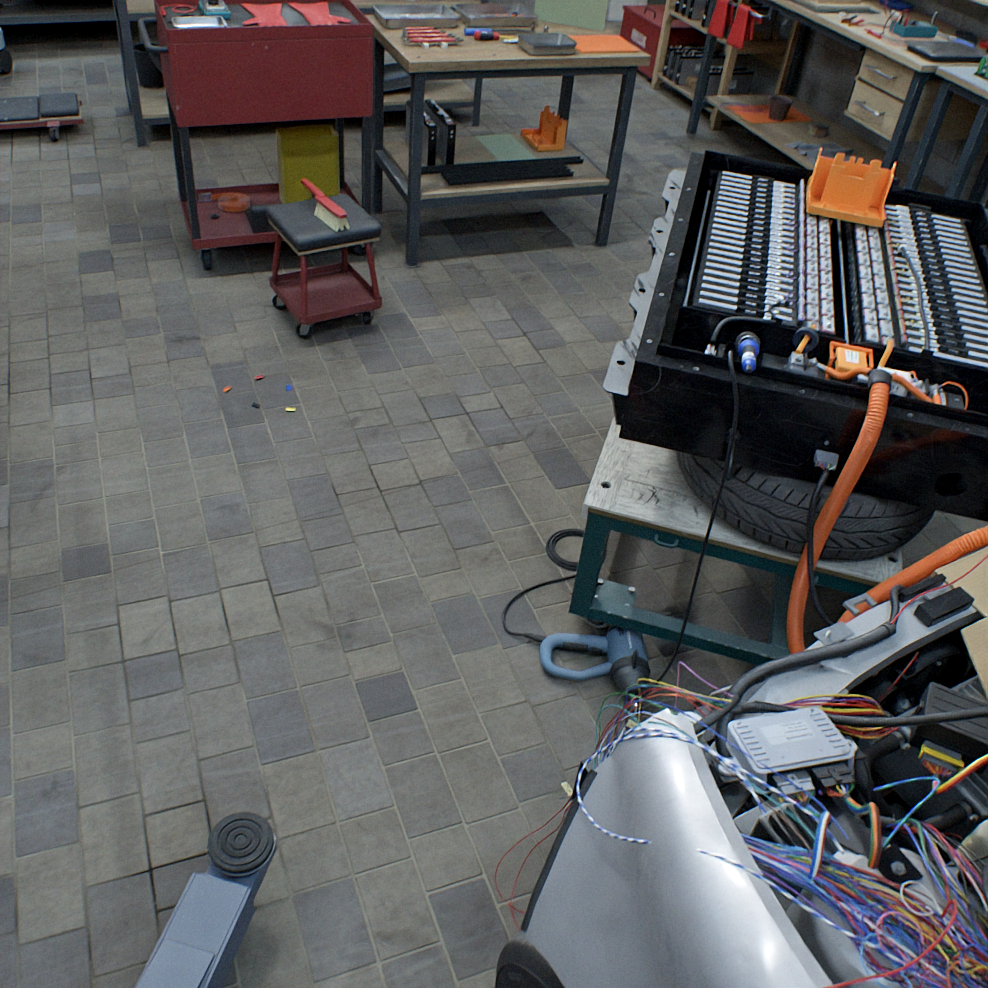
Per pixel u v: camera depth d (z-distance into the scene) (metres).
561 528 2.646
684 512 2.022
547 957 1.142
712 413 1.795
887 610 1.470
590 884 1.128
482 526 2.624
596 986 1.059
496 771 2.038
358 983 1.677
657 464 2.140
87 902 1.741
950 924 0.845
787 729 1.171
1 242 3.622
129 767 1.964
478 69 3.278
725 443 1.830
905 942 0.941
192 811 1.902
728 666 2.316
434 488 2.729
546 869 1.196
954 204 2.496
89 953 1.673
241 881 1.647
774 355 1.974
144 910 1.740
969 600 1.468
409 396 3.063
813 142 4.636
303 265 3.066
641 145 4.988
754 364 1.667
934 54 3.575
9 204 3.875
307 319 3.160
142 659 2.180
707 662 2.320
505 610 2.383
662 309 1.924
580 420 3.044
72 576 2.353
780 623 2.224
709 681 2.275
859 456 1.684
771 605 2.490
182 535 2.497
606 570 2.538
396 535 2.568
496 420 3.005
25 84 4.965
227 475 2.694
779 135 4.666
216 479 2.678
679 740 1.140
